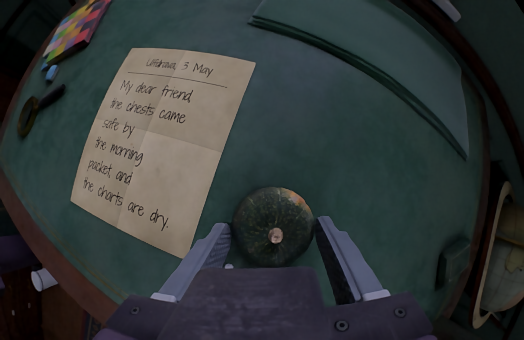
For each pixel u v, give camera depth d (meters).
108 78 0.209
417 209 0.178
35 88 0.227
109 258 0.202
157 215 0.198
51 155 0.214
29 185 0.218
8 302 0.708
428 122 0.178
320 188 0.189
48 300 1.184
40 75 0.227
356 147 0.187
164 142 0.199
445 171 0.174
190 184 0.196
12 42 0.403
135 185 0.200
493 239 0.168
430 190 0.177
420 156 0.179
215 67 0.198
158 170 0.199
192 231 0.195
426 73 0.172
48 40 0.235
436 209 0.175
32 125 0.222
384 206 0.183
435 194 0.176
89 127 0.209
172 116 0.199
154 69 0.203
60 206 0.210
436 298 0.168
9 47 0.405
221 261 0.139
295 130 0.192
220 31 0.200
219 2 0.202
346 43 0.181
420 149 0.179
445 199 0.173
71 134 0.211
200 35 0.202
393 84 0.178
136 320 0.054
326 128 0.189
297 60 0.193
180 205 0.196
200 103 0.198
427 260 0.174
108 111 0.206
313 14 0.187
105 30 0.216
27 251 0.323
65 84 0.217
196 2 0.205
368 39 0.181
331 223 0.130
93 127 0.207
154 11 0.209
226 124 0.195
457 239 0.168
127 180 0.201
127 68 0.206
